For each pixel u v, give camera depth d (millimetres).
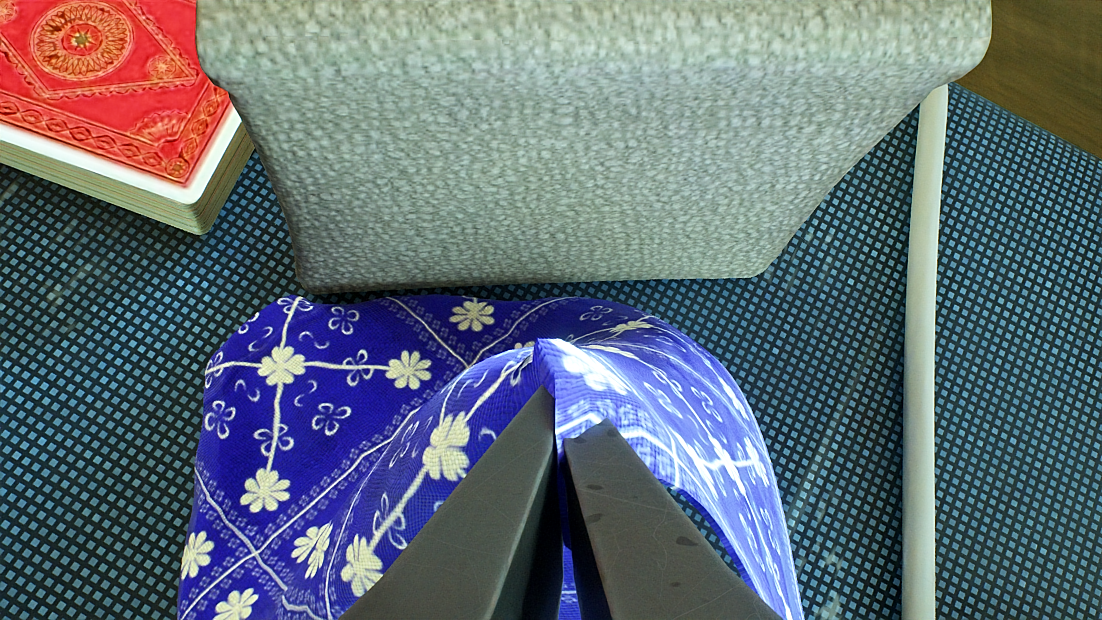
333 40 131
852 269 242
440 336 209
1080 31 328
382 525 127
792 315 235
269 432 199
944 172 254
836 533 217
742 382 227
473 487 81
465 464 114
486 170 166
